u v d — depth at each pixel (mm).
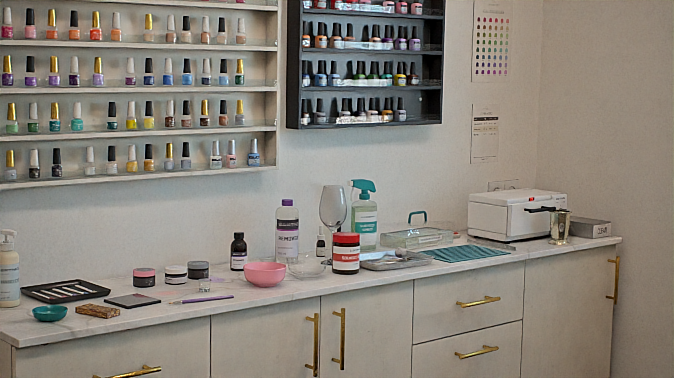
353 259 2952
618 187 3738
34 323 2363
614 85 3722
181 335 2524
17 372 2257
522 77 3898
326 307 2822
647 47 3613
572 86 3856
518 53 3868
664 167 3595
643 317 3697
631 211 3705
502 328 3321
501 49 3798
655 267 3648
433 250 3329
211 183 3035
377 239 3496
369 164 3436
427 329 3093
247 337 2657
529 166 3980
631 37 3658
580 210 3867
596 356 3679
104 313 2415
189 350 2544
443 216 3695
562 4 3865
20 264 2676
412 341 3058
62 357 2323
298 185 3248
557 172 3933
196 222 3015
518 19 3848
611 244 3633
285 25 3150
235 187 3092
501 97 3832
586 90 3812
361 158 3410
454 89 3664
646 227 3664
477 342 3249
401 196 3548
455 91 3668
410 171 3564
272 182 3181
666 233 3607
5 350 2283
